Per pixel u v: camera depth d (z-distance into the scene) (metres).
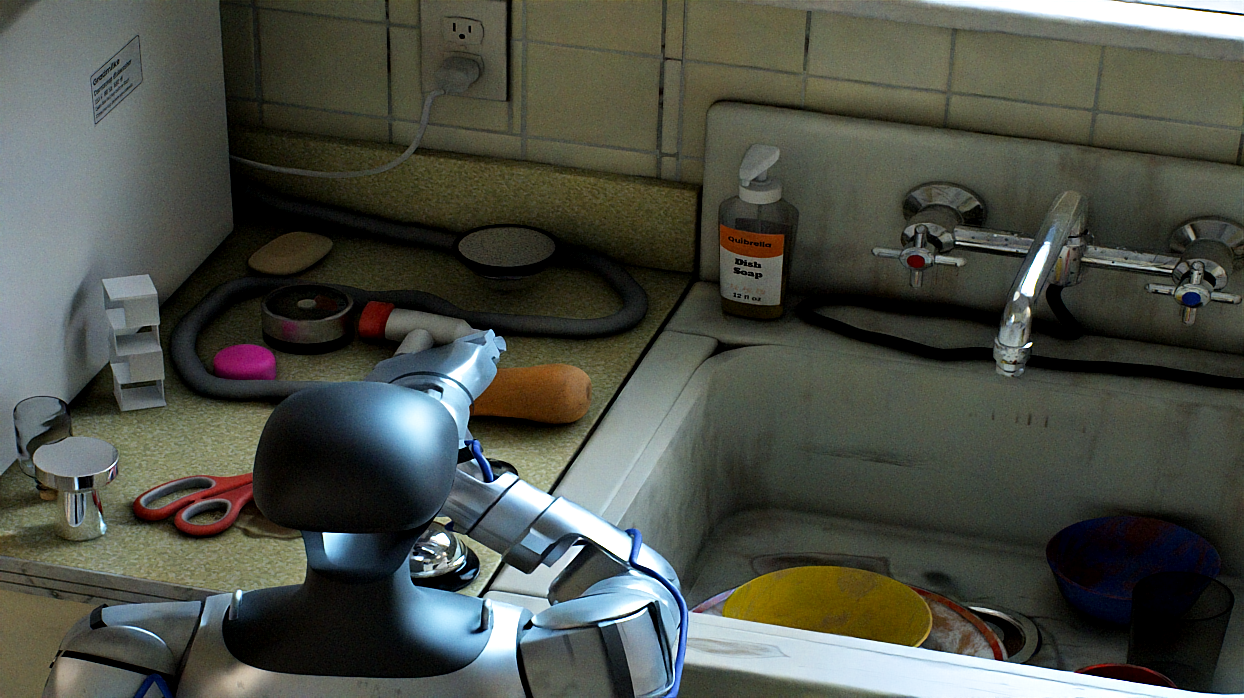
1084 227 2.686
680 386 2.721
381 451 1.979
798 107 2.779
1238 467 2.722
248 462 2.621
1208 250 2.675
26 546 2.514
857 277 2.835
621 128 2.838
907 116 2.756
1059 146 2.715
